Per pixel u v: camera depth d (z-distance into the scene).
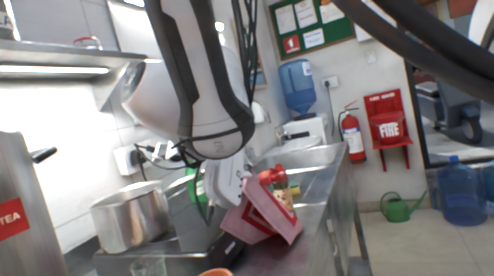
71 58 0.617
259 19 2.396
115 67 0.785
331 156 1.552
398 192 2.427
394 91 2.269
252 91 0.393
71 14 0.822
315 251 0.604
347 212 1.112
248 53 0.441
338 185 1.007
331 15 2.361
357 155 2.340
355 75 2.393
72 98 0.778
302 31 2.475
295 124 2.281
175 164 1.105
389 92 2.284
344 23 2.335
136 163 0.865
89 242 0.737
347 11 0.068
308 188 0.955
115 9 0.976
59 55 0.580
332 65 2.449
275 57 2.610
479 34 0.130
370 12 0.067
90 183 0.780
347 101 2.455
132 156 0.868
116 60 0.720
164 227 0.677
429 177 2.288
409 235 2.049
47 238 0.333
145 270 0.599
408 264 1.751
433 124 4.823
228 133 0.339
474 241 1.808
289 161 1.653
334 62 2.439
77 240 0.721
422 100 4.711
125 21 1.007
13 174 0.306
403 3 0.066
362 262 1.558
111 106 0.888
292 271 0.516
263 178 1.081
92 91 0.838
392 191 2.282
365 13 0.067
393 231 2.153
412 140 2.314
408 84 2.258
